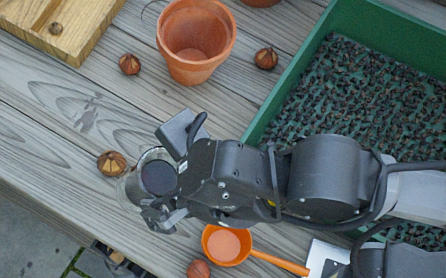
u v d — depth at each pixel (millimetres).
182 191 507
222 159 468
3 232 1784
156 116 986
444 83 1004
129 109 989
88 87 1002
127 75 1011
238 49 1031
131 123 980
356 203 441
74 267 1754
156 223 623
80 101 993
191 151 516
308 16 1054
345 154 446
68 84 1003
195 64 889
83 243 1551
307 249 912
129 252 906
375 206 439
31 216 1802
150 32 1040
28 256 1760
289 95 996
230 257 903
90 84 1004
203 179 482
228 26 936
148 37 1037
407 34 969
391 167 438
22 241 1775
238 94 1004
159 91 1002
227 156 467
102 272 1746
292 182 459
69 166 953
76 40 1023
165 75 1012
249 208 517
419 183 461
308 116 973
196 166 498
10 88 999
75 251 1766
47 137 970
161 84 1006
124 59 982
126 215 926
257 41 1037
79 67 1014
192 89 1004
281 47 1033
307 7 1060
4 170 949
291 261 905
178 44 1005
